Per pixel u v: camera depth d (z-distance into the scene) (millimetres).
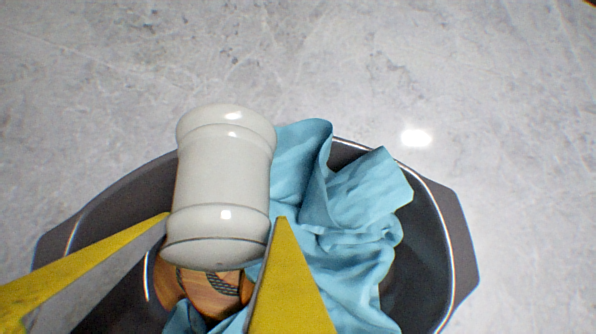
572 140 342
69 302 74
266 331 59
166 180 241
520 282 291
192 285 229
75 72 323
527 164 329
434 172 318
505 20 388
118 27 343
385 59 357
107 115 311
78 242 206
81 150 298
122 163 297
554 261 299
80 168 293
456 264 215
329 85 341
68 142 300
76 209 281
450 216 225
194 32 349
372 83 345
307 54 351
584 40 388
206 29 351
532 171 327
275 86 335
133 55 334
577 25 395
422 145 327
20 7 342
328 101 334
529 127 343
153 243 116
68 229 203
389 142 325
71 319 75
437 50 366
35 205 280
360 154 241
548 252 301
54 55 327
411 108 339
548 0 404
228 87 331
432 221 231
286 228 116
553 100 356
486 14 389
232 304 231
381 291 265
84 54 330
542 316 283
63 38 334
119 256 94
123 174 294
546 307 285
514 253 299
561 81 366
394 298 249
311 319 63
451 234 221
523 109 350
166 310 254
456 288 210
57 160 293
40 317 66
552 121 348
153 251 267
